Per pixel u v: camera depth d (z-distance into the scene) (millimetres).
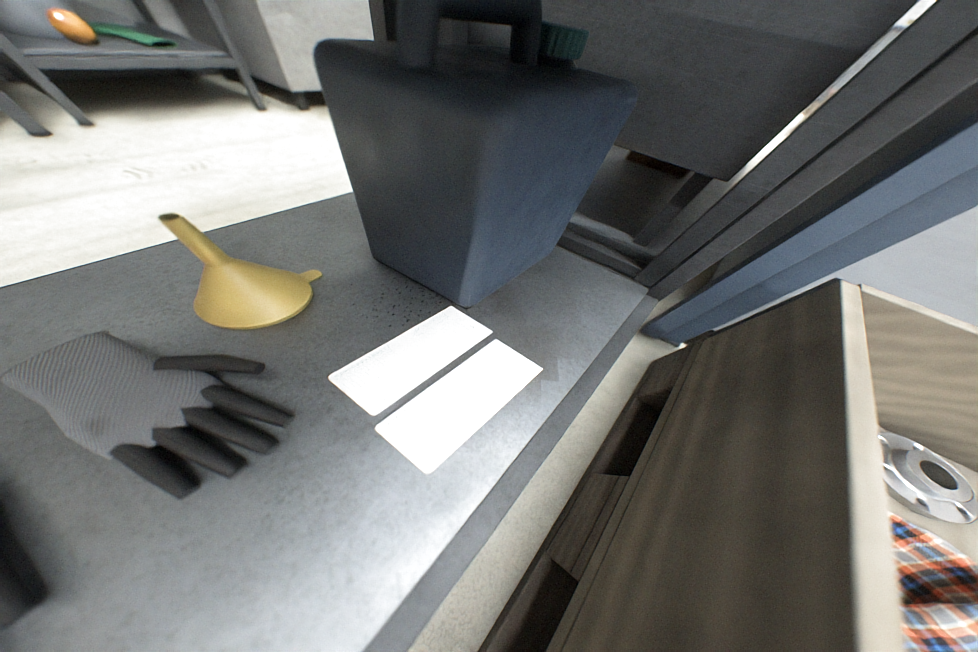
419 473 247
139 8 1123
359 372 296
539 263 468
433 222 266
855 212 323
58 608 173
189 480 213
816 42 289
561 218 370
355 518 221
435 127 189
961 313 350
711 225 427
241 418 256
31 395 232
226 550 200
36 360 246
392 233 323
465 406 288
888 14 259
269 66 1130
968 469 388
